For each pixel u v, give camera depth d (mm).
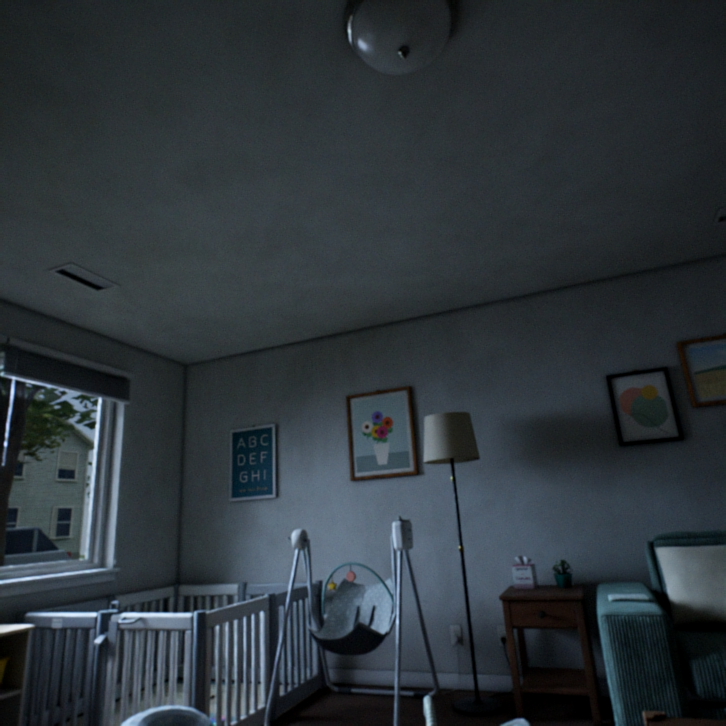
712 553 2486
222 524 4115
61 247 2679
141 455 4015
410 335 3893
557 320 3508
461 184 2377
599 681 2923
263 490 4035
